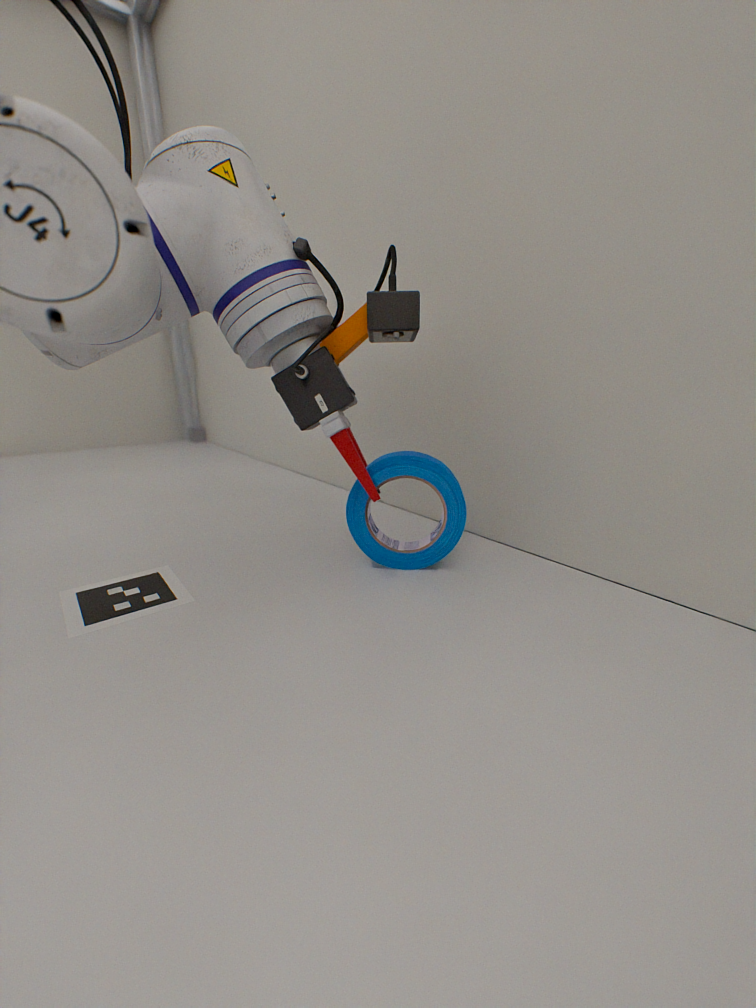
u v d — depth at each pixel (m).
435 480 0.431
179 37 0.898
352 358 0.679
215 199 0.353
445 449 0.571
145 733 0.257
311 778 0.229
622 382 0.395
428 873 0.186
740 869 0.188
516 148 0.425
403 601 0.401
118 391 1.149
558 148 0.397
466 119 0.459
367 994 0.150
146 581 0.437
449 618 0.374
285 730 0.259
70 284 0.218
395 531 0.570
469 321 0.505
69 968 0.157
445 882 0.183
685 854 0.193
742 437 0.338
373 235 0.593
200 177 0.350
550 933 0.166
